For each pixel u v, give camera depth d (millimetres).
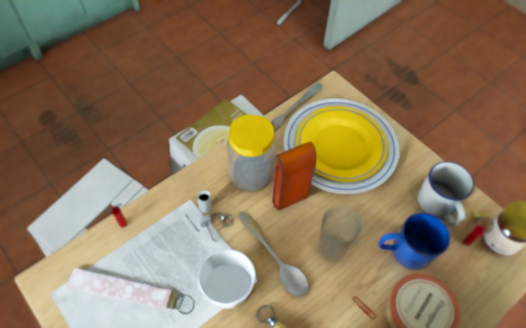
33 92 2006
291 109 1025
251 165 939
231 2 2332
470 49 2185
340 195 924
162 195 918
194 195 919
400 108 1992
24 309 1524
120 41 2176
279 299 814
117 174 1277
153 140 1885
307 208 908
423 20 2285
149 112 1959
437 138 1913
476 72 2109
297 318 798
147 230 878
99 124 1922
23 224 1682
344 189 911
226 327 788
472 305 814
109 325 786
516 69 2123
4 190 1754
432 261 810
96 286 812
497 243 829
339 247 867
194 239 870
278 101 2002
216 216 896
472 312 808
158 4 2315
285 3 2334
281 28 2239
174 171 1472
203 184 933
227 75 2075
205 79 2061
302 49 2167
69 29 2154
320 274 839
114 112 1956
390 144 970
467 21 2286
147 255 852
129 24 2237
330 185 916
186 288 821
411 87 2056
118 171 1282
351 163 955
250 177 930
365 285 830
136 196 1243
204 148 1321
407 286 768
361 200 919
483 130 1938
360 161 958
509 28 2265
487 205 918
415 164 966
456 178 896
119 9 2261
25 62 2097
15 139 1876
